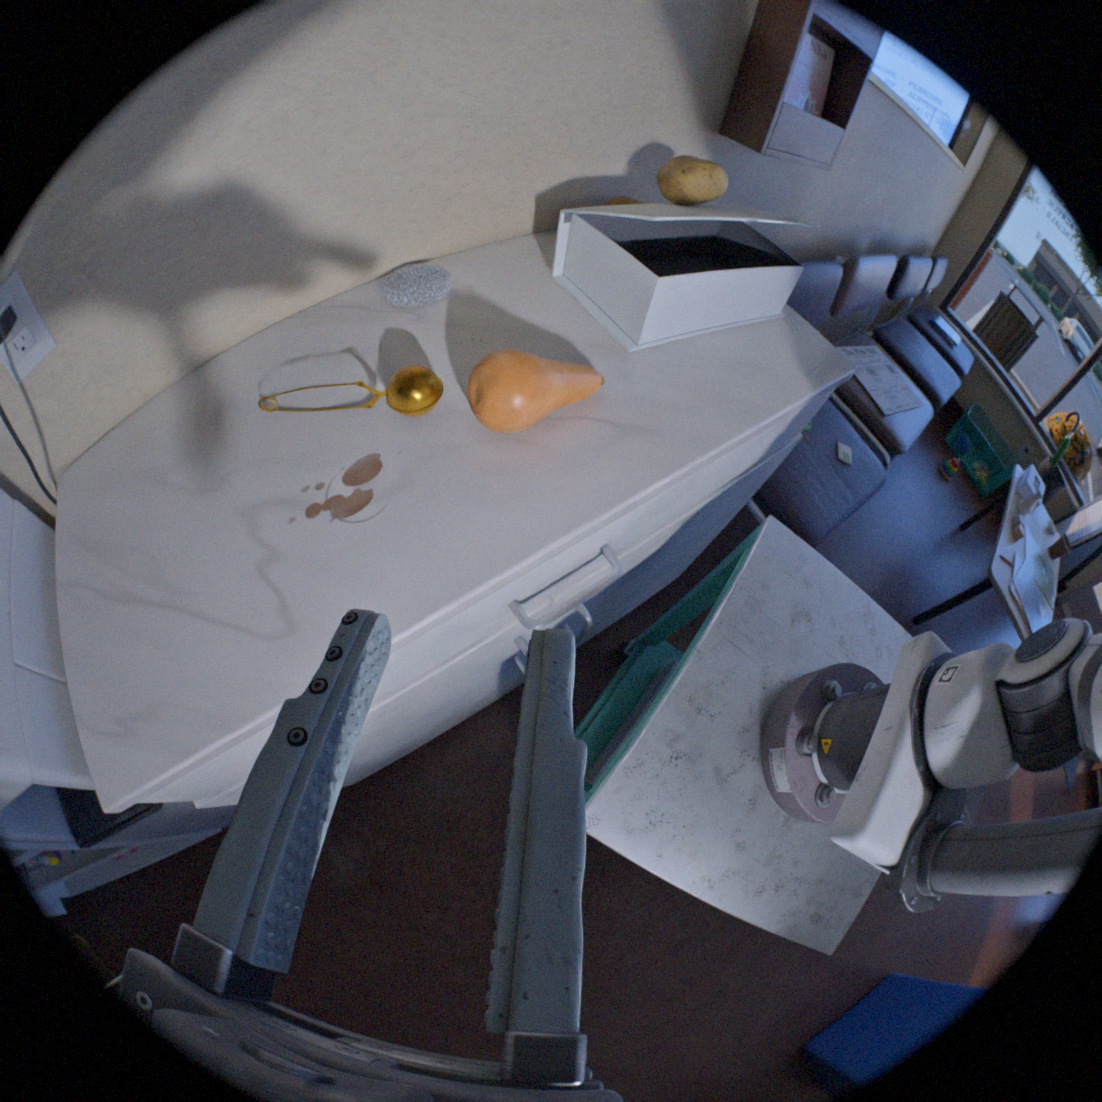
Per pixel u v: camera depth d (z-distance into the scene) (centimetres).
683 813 37.0
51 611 27.0
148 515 30.2
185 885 72.6
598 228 42.3
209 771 28.1
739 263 50.0
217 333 36.7
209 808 51.3
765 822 36.8
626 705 89.7
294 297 40.2
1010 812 96.3
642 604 122.6
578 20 22.9
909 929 79.9
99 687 23.5
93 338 24.6
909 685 25.7
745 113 39.8
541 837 7.2
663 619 84.2
